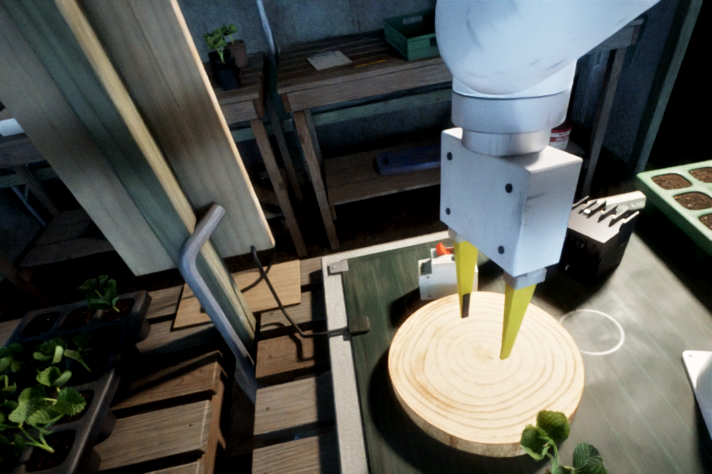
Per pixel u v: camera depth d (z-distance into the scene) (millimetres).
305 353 622
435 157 2112
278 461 507
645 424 451
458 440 438
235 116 1582
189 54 425
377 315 617
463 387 476
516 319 355
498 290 622
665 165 2301
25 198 2286
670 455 425
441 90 2248
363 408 509
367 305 634
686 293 572
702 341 515
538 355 494
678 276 596
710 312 545
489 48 195
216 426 612
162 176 464
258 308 697
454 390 475
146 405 600
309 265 771
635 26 1603
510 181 270
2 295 2073
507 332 363
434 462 451
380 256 715
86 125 412
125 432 564
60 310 667
